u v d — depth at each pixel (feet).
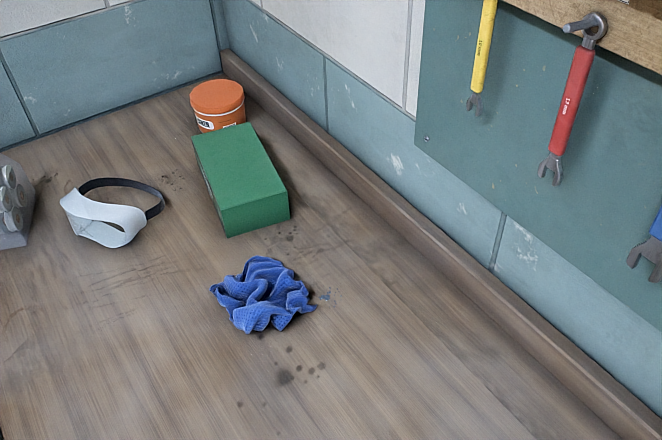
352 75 3.310
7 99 3.953
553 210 2.327
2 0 3.603
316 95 3.784
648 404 2.444
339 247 3.375
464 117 2.541
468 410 2.646
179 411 2.682
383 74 3.049
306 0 3.386
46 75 4.009
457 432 2.574
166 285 3.211
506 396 2.689
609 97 1.899
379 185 3.450
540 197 2.358
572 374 2.623
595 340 2.551
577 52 1.768
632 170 1.943
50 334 3.003
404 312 3.038
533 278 2.726
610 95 1.893
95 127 4.287
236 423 2.633
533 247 2.634
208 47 4.593
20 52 3.831
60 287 3.222
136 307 3.110
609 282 2.239
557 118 1.939
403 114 3.050
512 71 2.200
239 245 3.409
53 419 2.671
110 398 2.738
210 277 3.243
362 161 3.640
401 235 3.412
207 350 2.909
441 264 3.172
